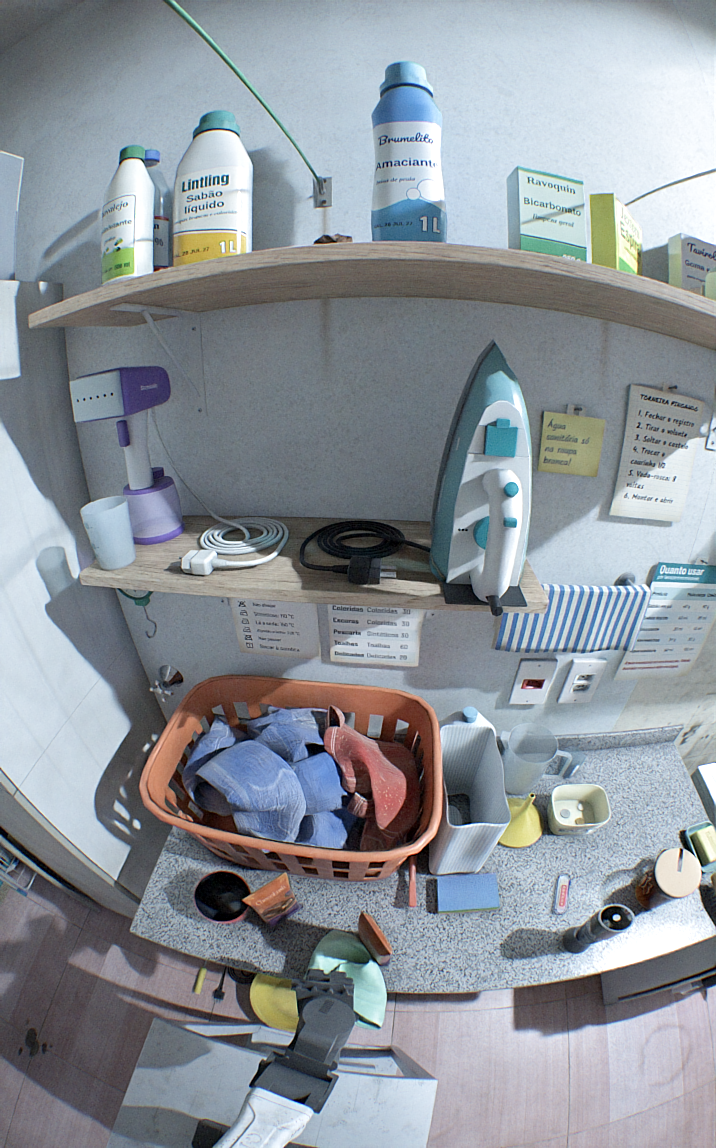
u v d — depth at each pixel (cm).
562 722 81.3
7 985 54.8
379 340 50.9
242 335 52.0
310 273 33.4
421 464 58.8
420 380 53.0
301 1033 21.9
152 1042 27.2
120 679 77.8
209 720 77.1
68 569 62.3
